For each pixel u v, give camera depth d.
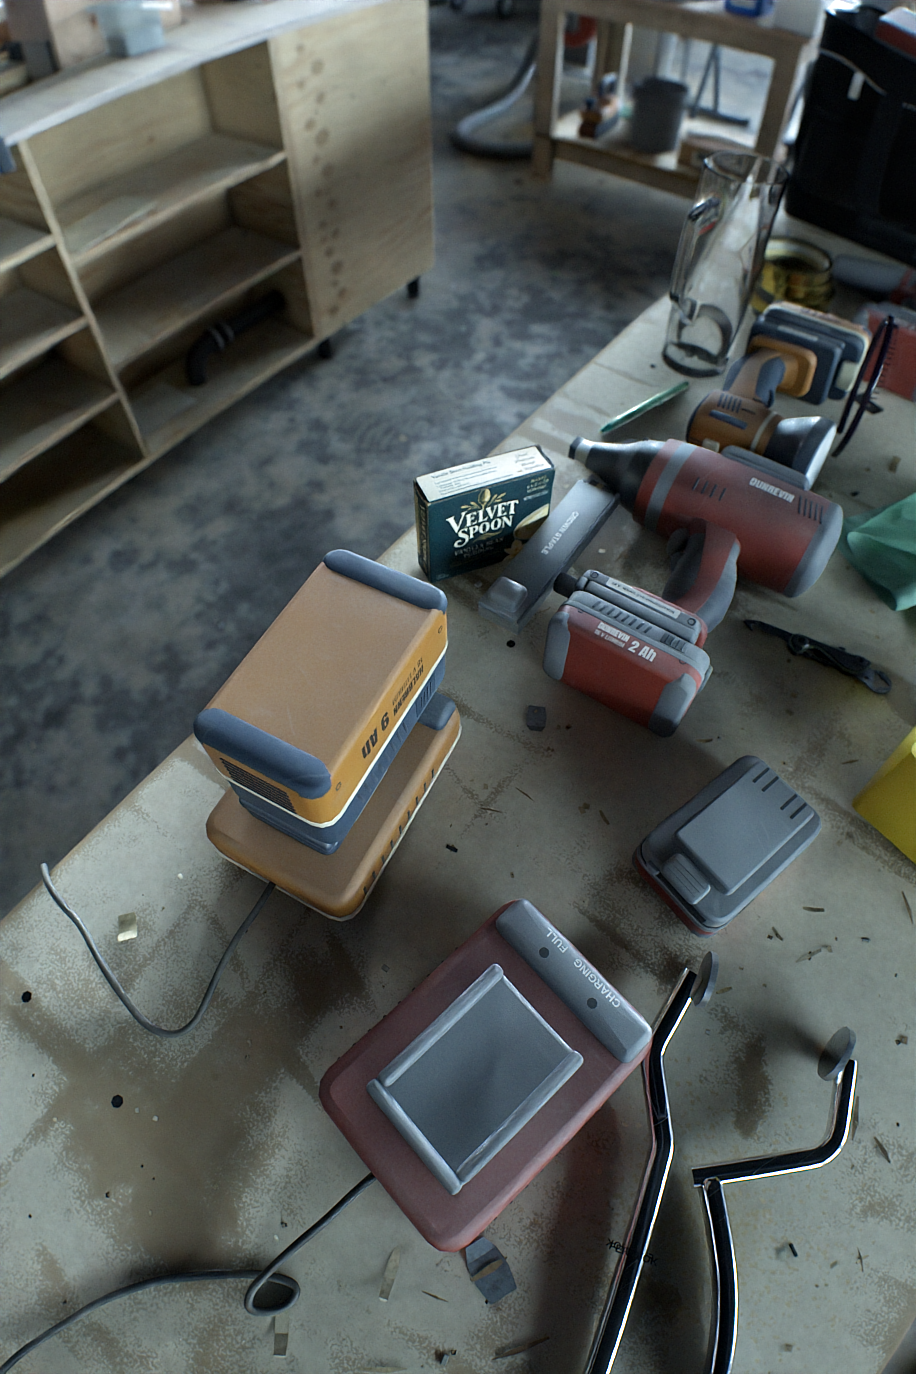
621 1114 0.402
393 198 2.144
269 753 0.364
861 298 0.845
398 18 1.755
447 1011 0.374
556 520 0.589
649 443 0.602
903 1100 0.395
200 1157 0.394
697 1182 0.366
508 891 0.473
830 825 0.490
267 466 2.093
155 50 1.470
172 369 2.164
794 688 0.548
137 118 1.657
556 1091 0.354
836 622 0.581
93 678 1.717
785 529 0.542
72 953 0.457
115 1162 0.392
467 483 0.547
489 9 4.850
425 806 0.506
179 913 0.470
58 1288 0.355
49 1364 0.332
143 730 1.638
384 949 0.455
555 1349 0.340
